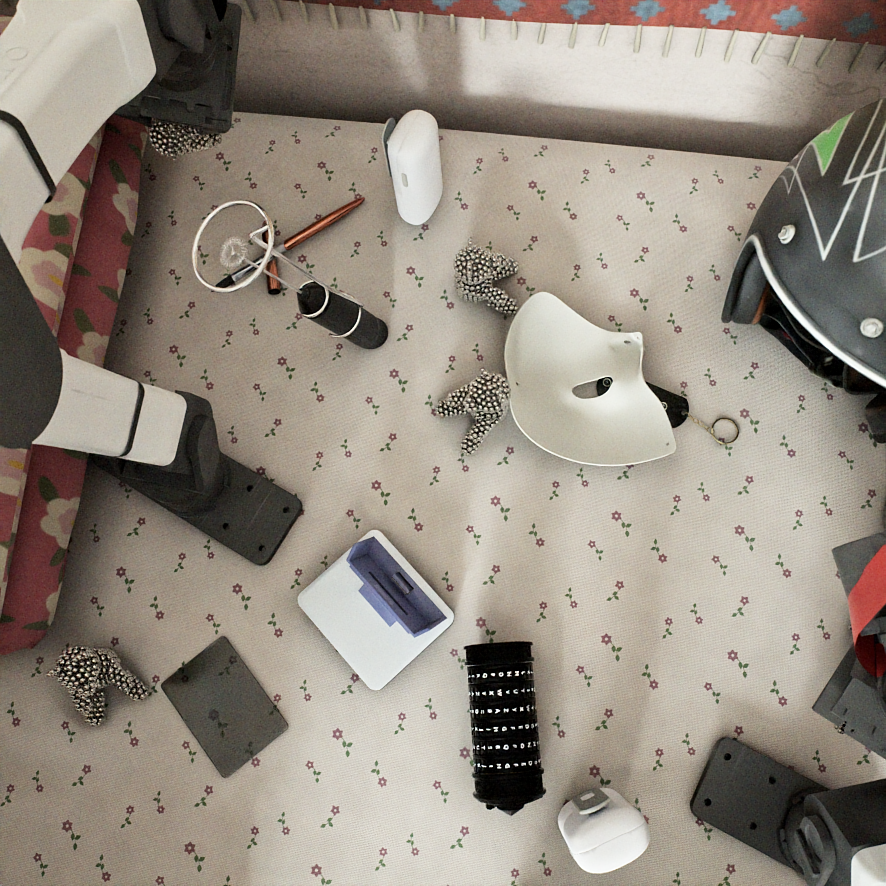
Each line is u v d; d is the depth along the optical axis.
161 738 0.720
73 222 0.675
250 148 0.875
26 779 0.714
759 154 0.938
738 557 0.737
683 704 0.707
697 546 0.743
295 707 0.721
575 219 0.835
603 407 0.773
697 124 0.904
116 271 0.763
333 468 0.777
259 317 0.821
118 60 0.457
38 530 0.679
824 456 0.757
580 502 0.759
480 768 0.659
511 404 0.743
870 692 0.537
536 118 0.934
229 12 0.650
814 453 0.758
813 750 0.693
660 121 0.908
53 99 0.415
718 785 0.676
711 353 0.789
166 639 0.740
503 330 0.808
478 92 0.905
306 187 0.860
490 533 0.756
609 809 0.578
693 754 0.695
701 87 0.847
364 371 0.802
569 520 0.754
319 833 0.693
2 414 0.391
